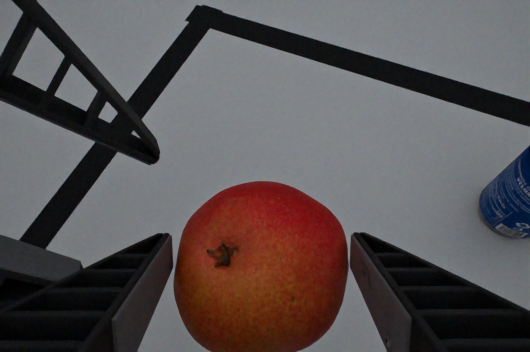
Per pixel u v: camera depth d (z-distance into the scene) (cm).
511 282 38.6
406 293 11.0
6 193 47.9
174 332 39.2
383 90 49.9
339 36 54.5
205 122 50.0
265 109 50.1
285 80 51.9
